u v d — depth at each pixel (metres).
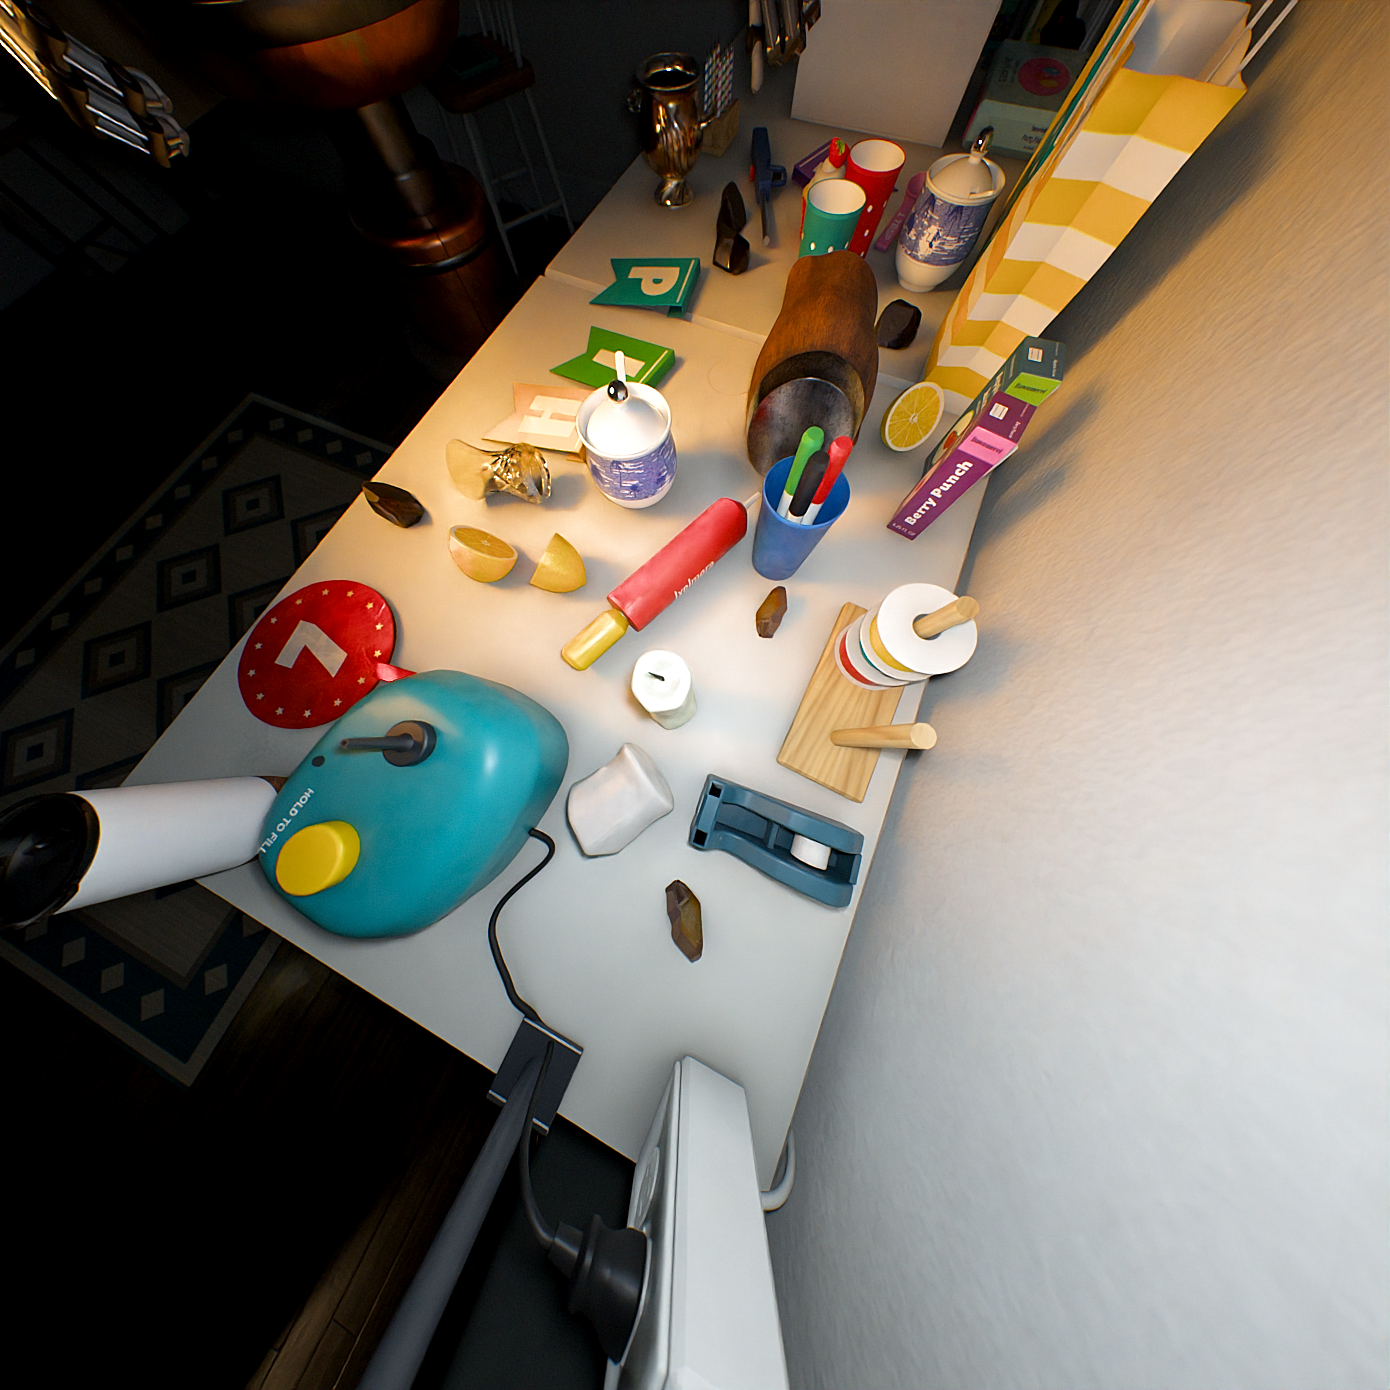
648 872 0.281
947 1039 0.189
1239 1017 0.110
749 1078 0.247
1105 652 0.198
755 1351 0.134
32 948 0.917
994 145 0.502
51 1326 0.743
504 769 0.212
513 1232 0.401
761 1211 0.179
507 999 0.261
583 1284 0.152
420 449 0.390
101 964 0.906
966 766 0.259
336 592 0.343
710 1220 0.166
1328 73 0.222
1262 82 0.273
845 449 0.212
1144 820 0.151
